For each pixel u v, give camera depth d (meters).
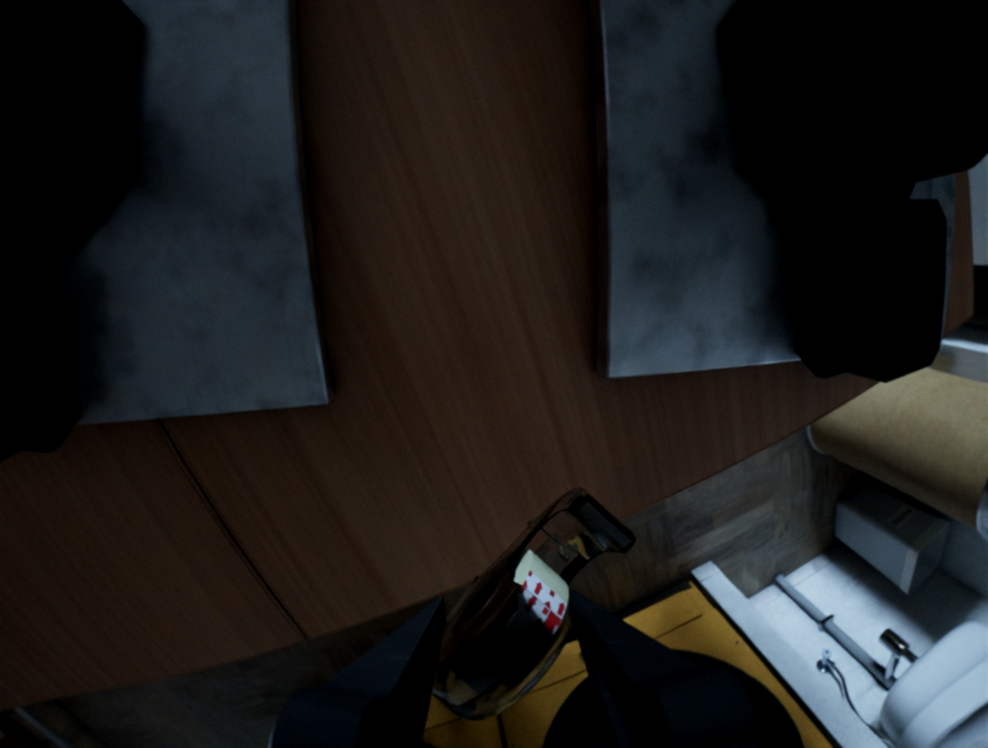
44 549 0.226
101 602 0.242
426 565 0.269
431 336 0.231
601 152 0.210
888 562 1.167
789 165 0.208
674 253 0.221
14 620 0.236
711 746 0.061
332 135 0.197
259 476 0.237
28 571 0.228
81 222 0.164
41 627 0.241
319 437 0.236
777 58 0.191
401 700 0.091
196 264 0.186
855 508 1.323
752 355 0.245
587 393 0.255
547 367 0.246
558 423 0.257
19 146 0.131
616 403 0.259
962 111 0.140
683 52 0.193
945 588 1.037
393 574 0.268
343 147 0.200
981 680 0.593
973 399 0.751
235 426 0.227
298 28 0.180
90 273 0.178
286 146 0.179
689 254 0.222
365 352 0.228
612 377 0.234
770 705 0.833
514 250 0.226
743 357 0.245
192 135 0.171
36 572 0.229
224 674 1.188
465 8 0.190
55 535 0.225
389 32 0.188
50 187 0.156
